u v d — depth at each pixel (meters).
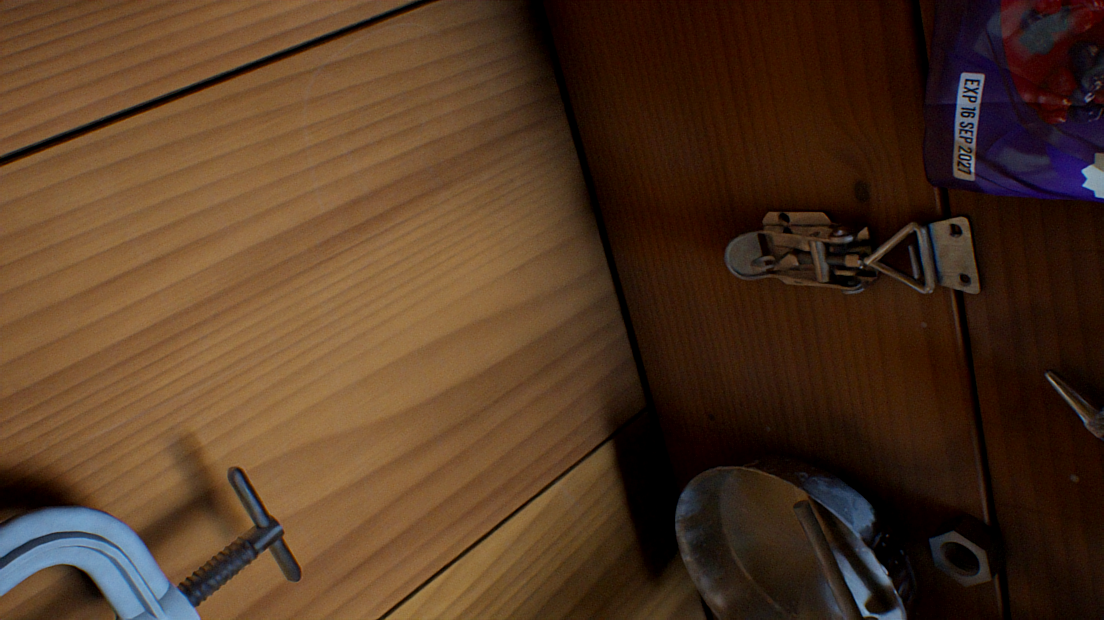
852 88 0.490
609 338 0.667
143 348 0.469
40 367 0.441
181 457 0.486
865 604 0.622
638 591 0.709
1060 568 0.532
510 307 0.610
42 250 0.438
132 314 0.465
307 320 0.523
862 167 0.505
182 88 0.471
